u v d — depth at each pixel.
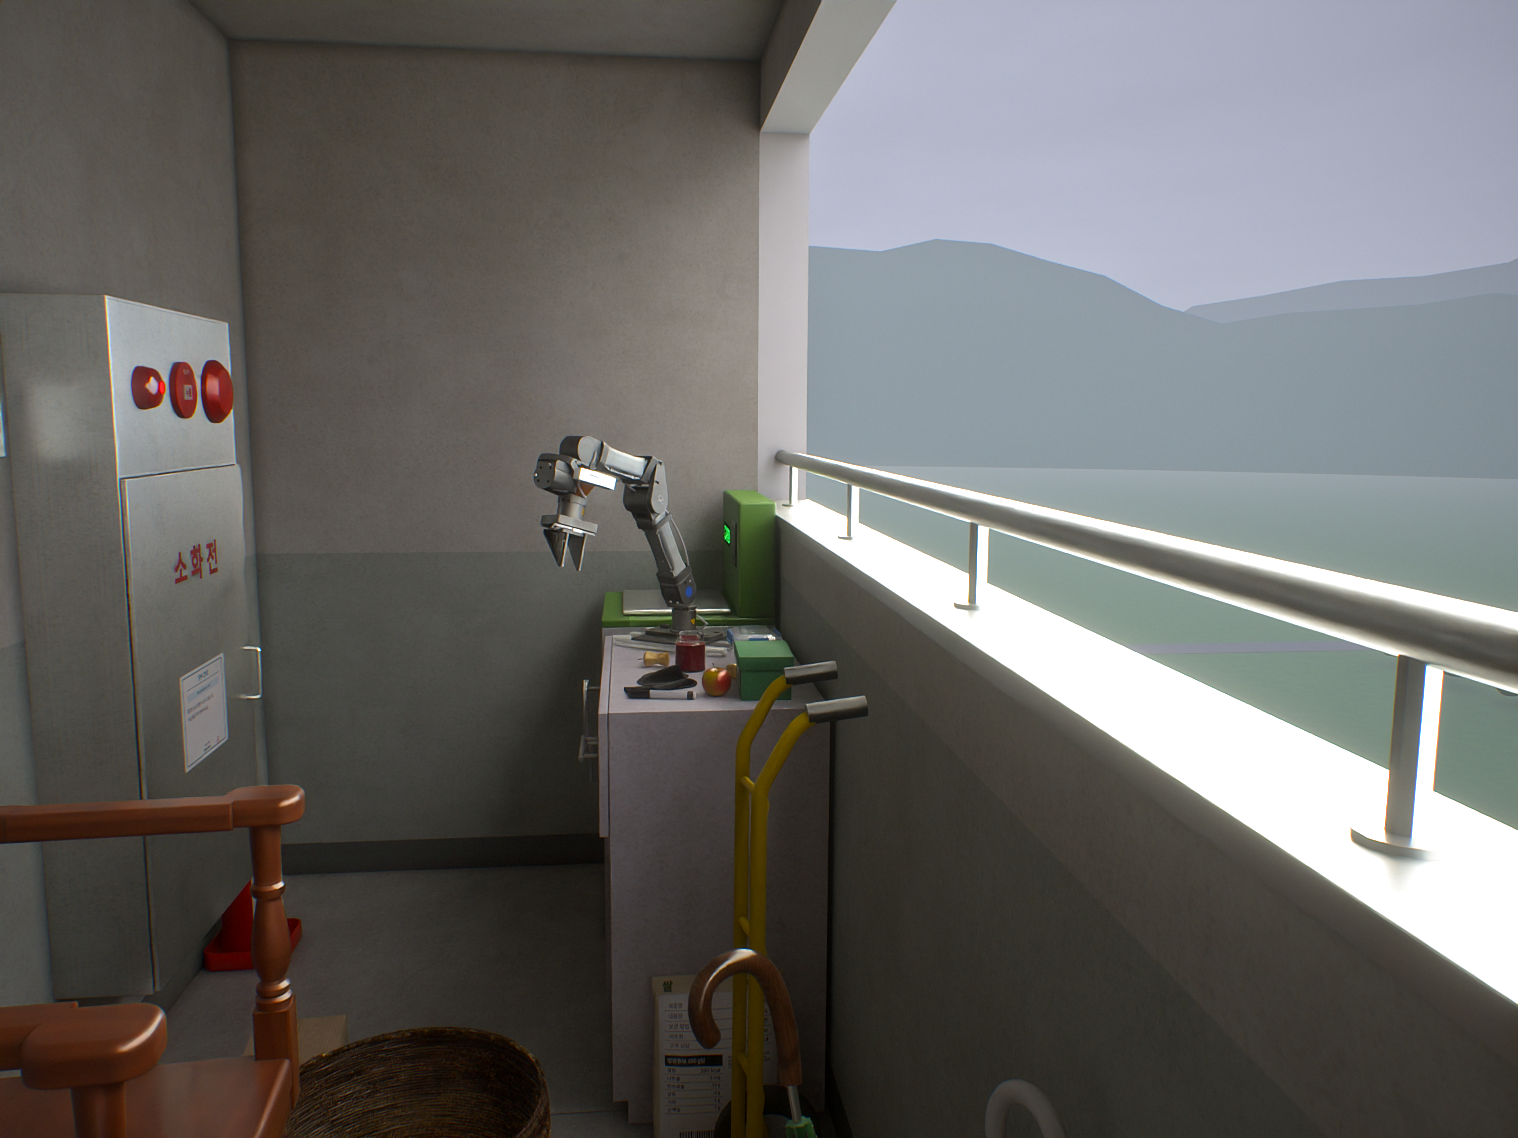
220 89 3.201
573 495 2.476
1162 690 1.119
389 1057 2.217
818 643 2.489
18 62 2.132
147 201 2.703
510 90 3.373
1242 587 0.874
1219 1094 0.806
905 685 1.710
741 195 3.489
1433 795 0.811
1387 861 0.689
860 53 2.710
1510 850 0.708
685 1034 2.197
